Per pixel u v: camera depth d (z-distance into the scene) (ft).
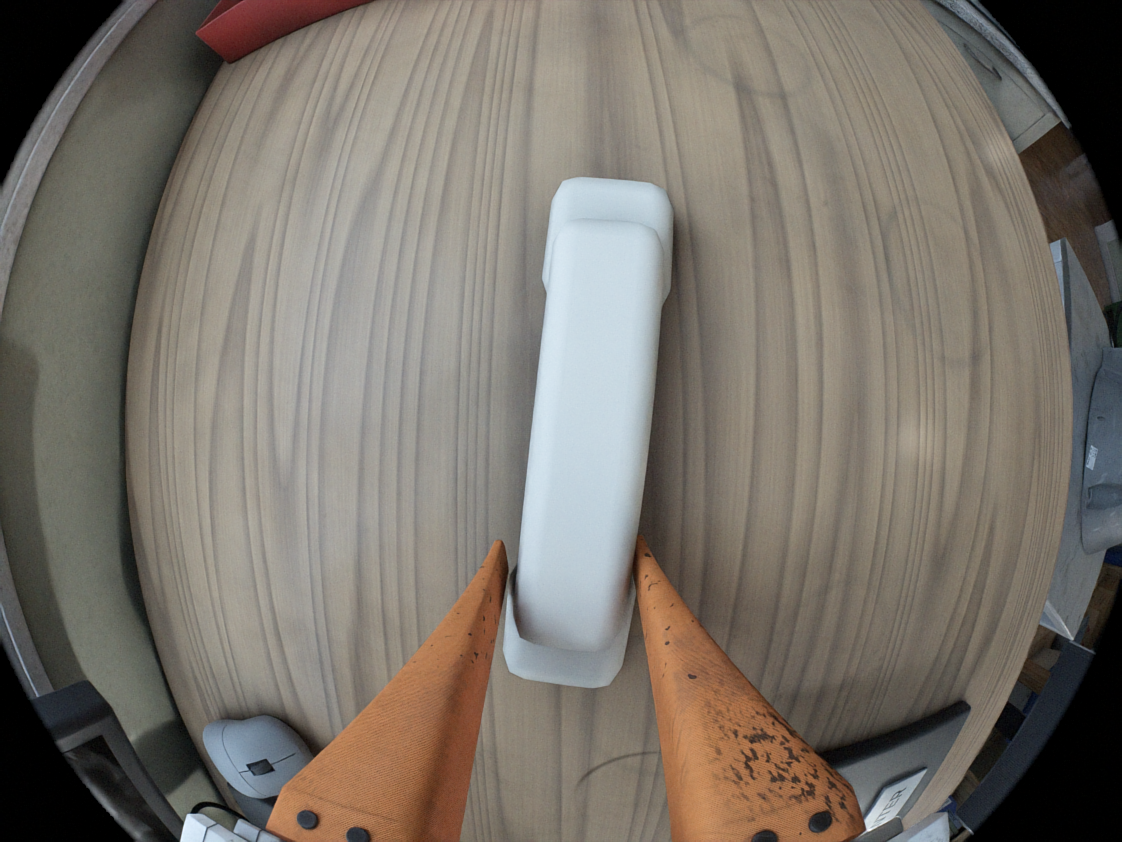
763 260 0.516
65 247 0.422
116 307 0.636
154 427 0.632
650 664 0.327
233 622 0.601
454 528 0.555
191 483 0.615
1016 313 0.451
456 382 0.558
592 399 0.394
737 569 0.513
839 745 0.478
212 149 0.639
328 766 0.183
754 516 0.513
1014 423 0.452
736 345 0.520
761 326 0.516
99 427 0.610
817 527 0.502
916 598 0.475
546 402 0.405
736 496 0.516
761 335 0.516
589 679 0.442
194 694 0.624
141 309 0.649
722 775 0.175
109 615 0.552
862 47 0.487
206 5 0.486
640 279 0.393
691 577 0.520
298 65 0.619
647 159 0.536
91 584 0.518
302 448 0.583
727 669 0.259
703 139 0.527
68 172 0.342
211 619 0.609
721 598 0.515
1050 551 0.417
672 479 0.526
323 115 0.600
